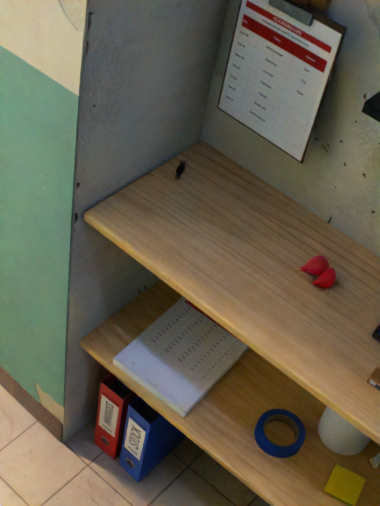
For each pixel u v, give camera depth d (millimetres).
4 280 1700
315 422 1629
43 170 1343
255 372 1702
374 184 1331
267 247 1377
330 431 1557
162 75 1317
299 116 1292
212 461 2018
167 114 1413
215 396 1638
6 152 1402
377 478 1549
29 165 1368
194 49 1350
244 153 1515
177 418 1583
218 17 1349
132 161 1413
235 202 1452
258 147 1480
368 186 1343
